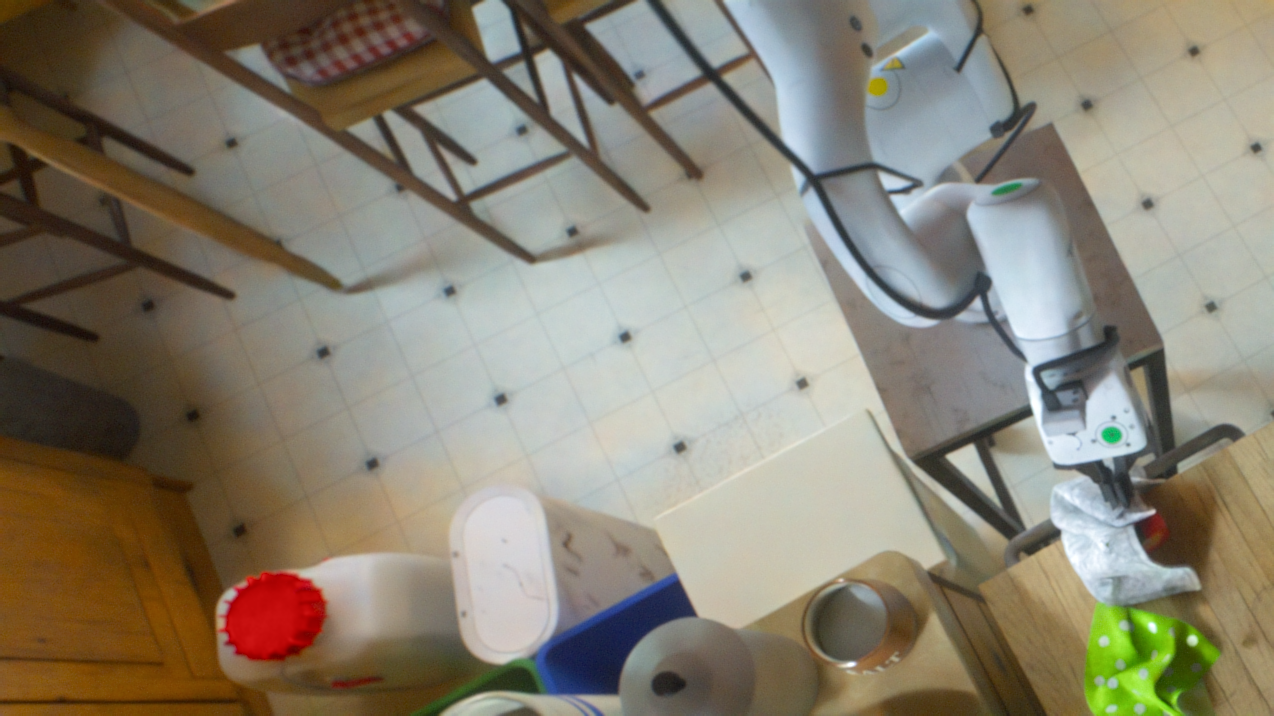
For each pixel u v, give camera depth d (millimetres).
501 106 1867
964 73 668
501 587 1343
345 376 1759
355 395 1752
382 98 1378
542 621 1335
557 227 1822
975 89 678
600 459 1739
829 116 473
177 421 1737
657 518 1123
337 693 1459
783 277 1812
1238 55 1921
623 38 1900
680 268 1812
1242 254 1840
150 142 1838
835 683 776
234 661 1337
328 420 1743
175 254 1796
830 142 476
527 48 1584
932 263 528
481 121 1860
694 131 1865
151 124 1845
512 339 1779
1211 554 863
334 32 1337
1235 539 866
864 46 479
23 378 1554
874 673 778
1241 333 1810
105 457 1563
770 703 691
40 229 1510
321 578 1360
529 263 1799
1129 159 1873
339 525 1707
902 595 753
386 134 1547
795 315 1799
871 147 667
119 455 1707
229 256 1798
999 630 1131
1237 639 850
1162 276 1828
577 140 1612
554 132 1565
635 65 1890
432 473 1728
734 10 461
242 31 1194
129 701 1403
